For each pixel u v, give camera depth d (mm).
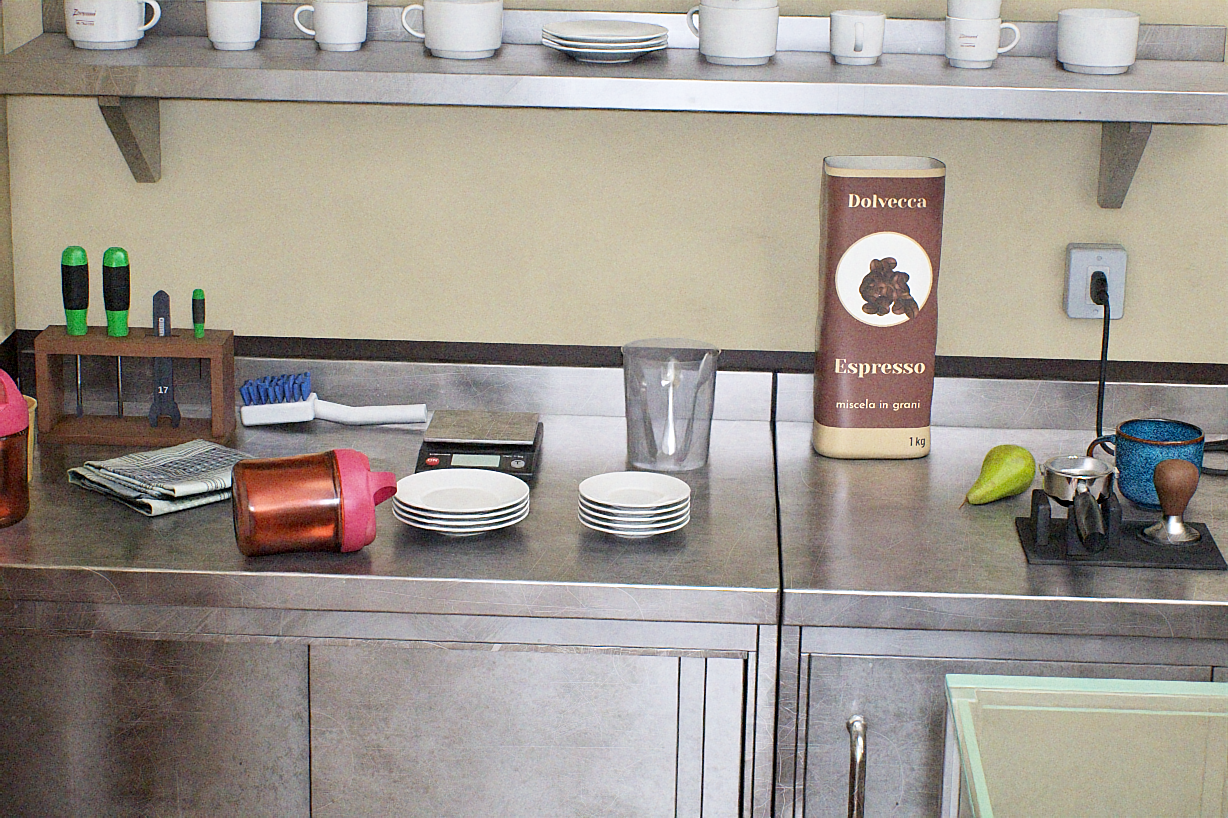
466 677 2727
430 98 2926
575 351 3249
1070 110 2901
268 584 2685
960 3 2999
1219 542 2826
